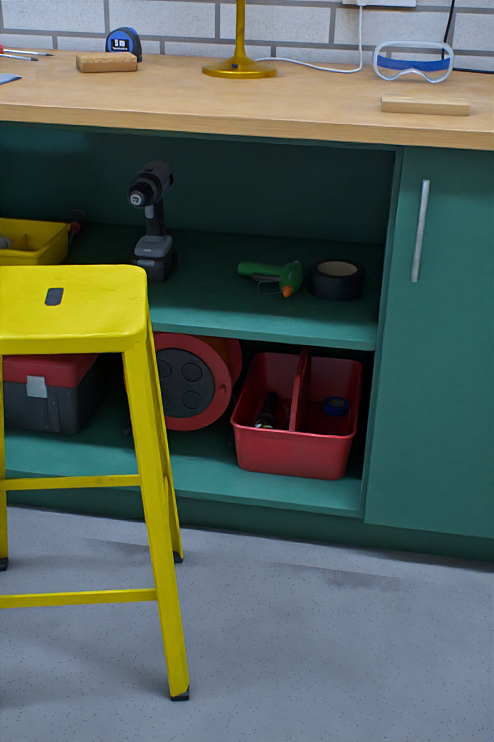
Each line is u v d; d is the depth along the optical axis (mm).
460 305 1488
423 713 1446
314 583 1721
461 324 1503
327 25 1874
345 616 1642
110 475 1654
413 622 1632
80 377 1925
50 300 1291
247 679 1501
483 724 1429
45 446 1920
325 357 2076
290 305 1722
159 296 1746
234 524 1856
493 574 1757
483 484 1641
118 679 1494
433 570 1764
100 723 1413
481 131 1326
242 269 1839
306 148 1987
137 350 1217
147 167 1755
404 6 1832
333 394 2105
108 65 1713
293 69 1808
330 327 1634
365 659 1548
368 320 1666
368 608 1662
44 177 2123
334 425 2022
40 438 1948
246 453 1825
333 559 1787
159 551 1342
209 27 1916
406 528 1788
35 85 1574
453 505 1673
